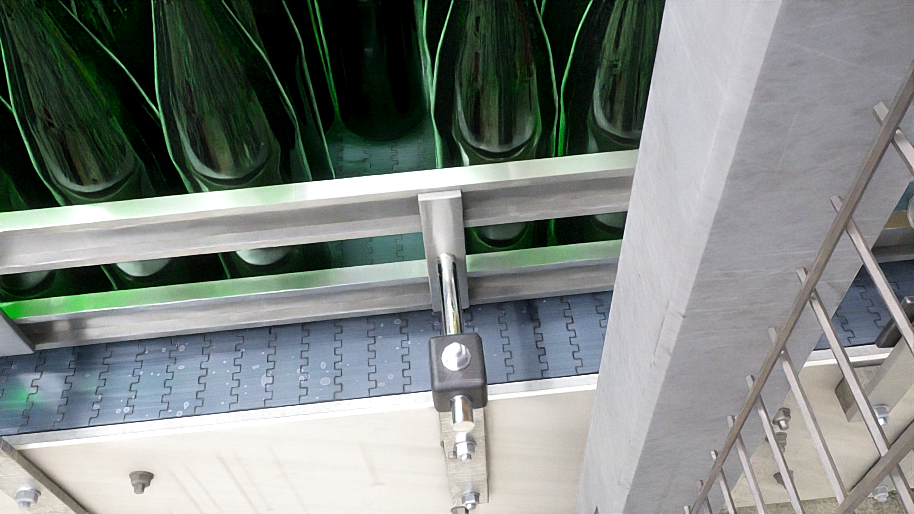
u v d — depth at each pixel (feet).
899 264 2.018
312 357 1.927
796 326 0.864
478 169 1.652
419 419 1.866
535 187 1.719
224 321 1.963
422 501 2.262
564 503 2.377
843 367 0.654
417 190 1.628
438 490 2.210
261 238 1.712
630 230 0.965
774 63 0.571
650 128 0.831
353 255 2.127
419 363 1.902
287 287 1.858
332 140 2.422
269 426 1.825
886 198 0.705
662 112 0.783
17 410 1.874
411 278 1.860
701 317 0.832
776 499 2.521
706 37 0.641
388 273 1.870
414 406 1.821
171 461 1.918
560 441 2.033
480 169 1.652
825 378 1.894
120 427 1.830
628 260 0.992
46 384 1.916
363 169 2.335
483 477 2.095
